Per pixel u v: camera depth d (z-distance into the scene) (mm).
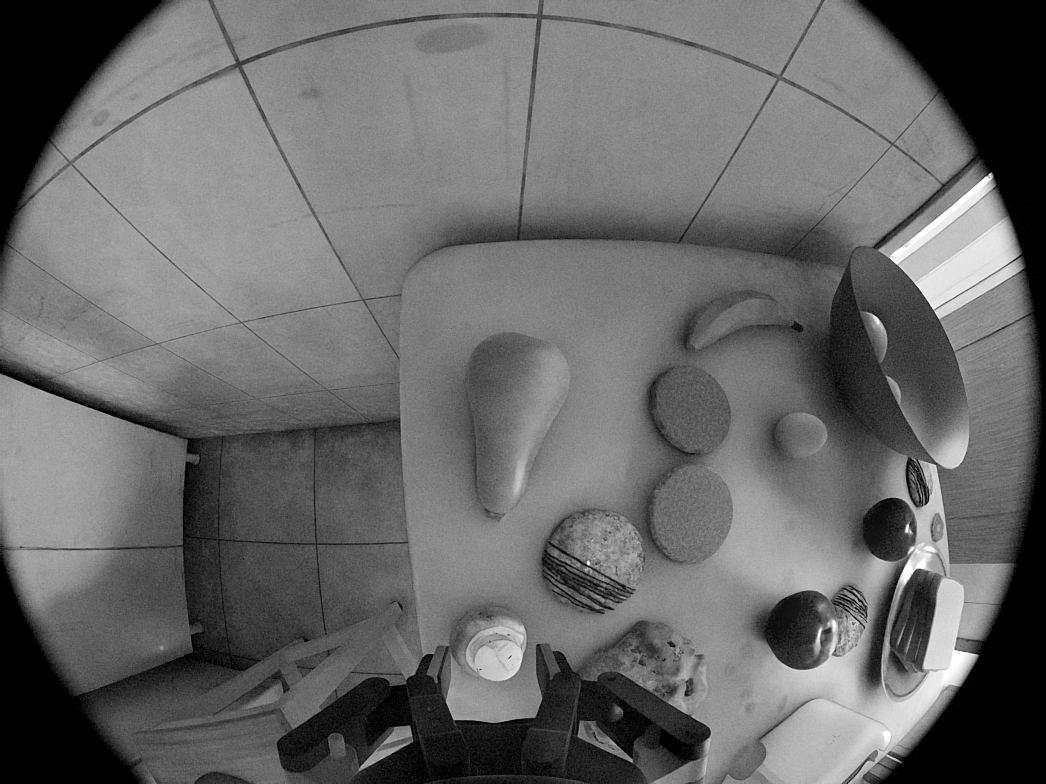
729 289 295
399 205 267
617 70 161
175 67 90
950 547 479
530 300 275
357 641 504
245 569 781
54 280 174
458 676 183
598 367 258
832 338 247
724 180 253
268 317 386
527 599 204
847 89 127
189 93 111
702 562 214
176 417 680
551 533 218
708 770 153
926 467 231
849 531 221
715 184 259
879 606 194
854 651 181
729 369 265
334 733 66
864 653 178
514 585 206
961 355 477
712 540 206
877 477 239
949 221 462
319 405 750
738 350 272
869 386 197
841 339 227
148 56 73
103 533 428
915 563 197
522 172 250
